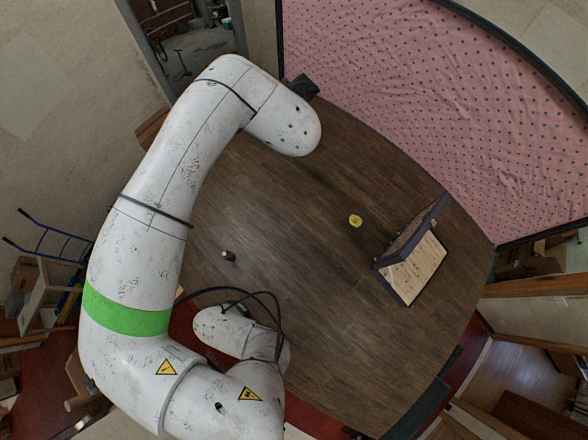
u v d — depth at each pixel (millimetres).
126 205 148
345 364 663
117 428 301
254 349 353
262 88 232
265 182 887
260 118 258
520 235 599
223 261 781
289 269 777
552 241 954
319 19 592
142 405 93
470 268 775
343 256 795
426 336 686
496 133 459
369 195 877
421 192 892
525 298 767
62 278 1222
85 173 1074
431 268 732
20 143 424
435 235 752
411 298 697
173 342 179
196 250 791
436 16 302
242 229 822
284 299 743
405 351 670
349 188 885
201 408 115
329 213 848
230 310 577
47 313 1230
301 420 1192
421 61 496
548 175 339
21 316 621
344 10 488
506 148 457
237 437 102
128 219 146
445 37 345
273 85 240
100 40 506
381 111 867
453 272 771
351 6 454
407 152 950
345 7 472
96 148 1052
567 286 428
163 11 2675
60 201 933
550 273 878
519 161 433
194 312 1477
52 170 744
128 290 135
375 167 924
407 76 601
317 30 659
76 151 880
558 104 192
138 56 824
